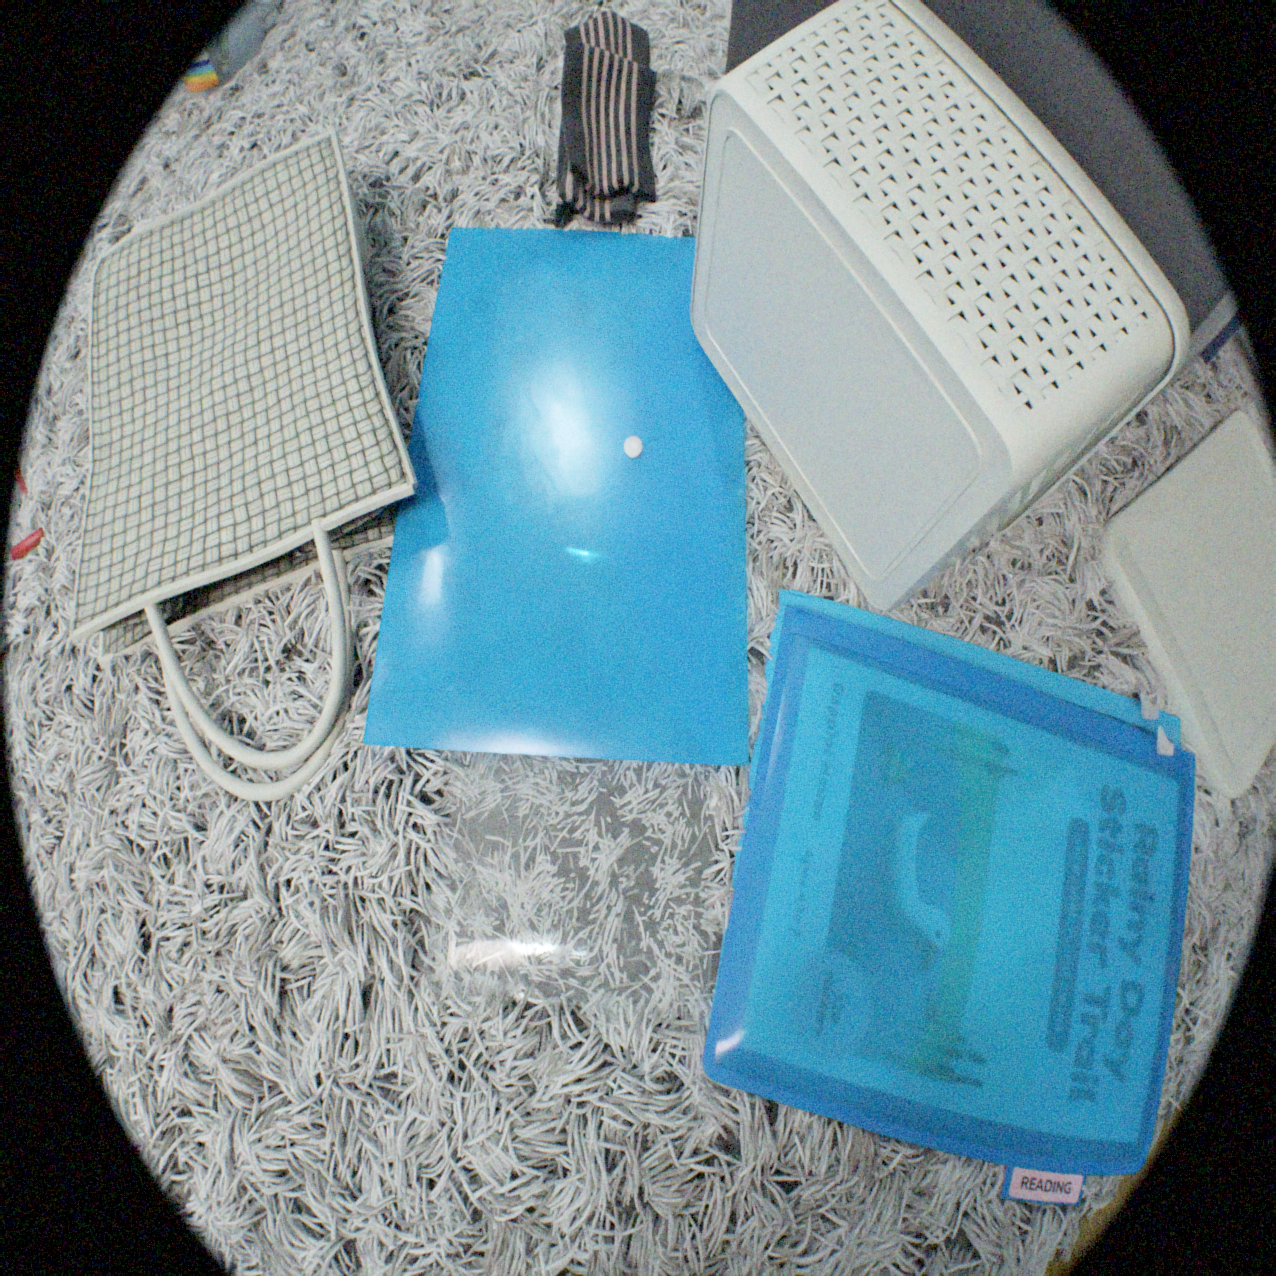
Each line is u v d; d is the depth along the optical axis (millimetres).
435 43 495
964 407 227
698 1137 299
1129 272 225
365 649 356
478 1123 298
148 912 318
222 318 376
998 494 230
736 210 296
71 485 380
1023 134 240
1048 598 370
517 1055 310
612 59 446
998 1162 289
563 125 430
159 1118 284
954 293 225
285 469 350
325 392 358
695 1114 303
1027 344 220
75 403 403
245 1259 270
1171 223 207
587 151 436
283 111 474
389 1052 310
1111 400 221
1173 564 374
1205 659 358
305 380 361
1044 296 224
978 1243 283
